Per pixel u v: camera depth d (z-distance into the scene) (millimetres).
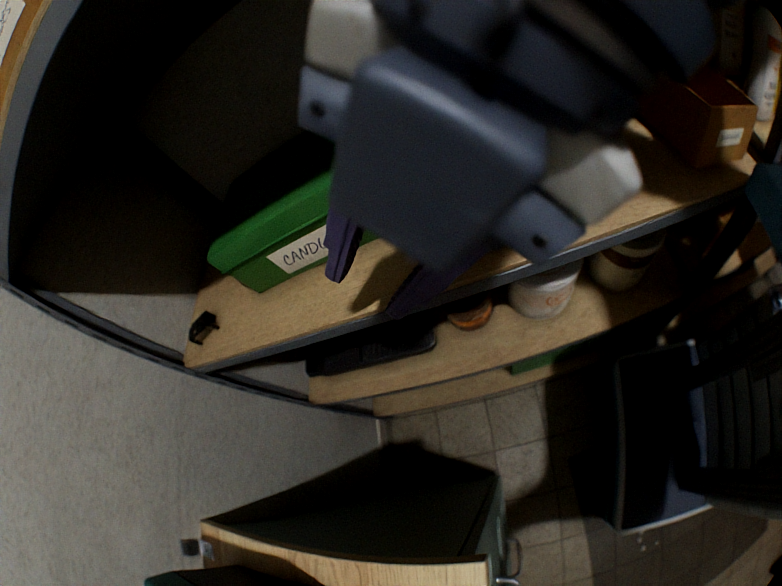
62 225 272
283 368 705
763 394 170
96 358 297
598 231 212
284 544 280
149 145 429
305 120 68
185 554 277
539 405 879
